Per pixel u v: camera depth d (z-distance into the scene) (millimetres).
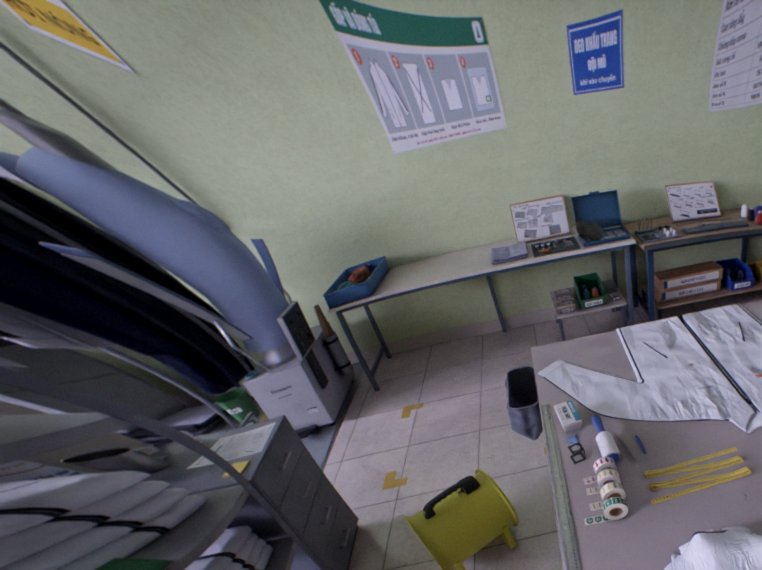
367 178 2855
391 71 2557
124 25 2564
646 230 3221
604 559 979
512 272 3628
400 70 2557
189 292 2637
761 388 1379
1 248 2267
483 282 3636
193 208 2291
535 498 2314
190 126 2693
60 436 1119
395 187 2951
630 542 1005
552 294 3689
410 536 2225
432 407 3126
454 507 1823
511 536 1999
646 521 1044
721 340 1637
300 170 2770
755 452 1174
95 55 2617
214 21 2520
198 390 3681
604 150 3096
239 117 2656
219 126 2681
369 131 2688
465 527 1806
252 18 2502
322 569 1811
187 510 1317
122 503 1230
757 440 1209
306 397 2891
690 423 1301
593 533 1037
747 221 3227
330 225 3008
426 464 2648
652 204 3460
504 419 2901
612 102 2842
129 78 2639
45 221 2419
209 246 2327
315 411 2986
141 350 2419
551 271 3687
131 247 2573
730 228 3114
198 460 1584
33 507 1164
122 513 1242
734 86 2909
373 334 3737
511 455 2609
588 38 2607
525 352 3581
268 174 2777
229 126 2677
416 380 3459
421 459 2691
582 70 2682
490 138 2870
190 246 2313
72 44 2613
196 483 1468
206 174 2791
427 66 2558
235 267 2394
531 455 2585
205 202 2865
